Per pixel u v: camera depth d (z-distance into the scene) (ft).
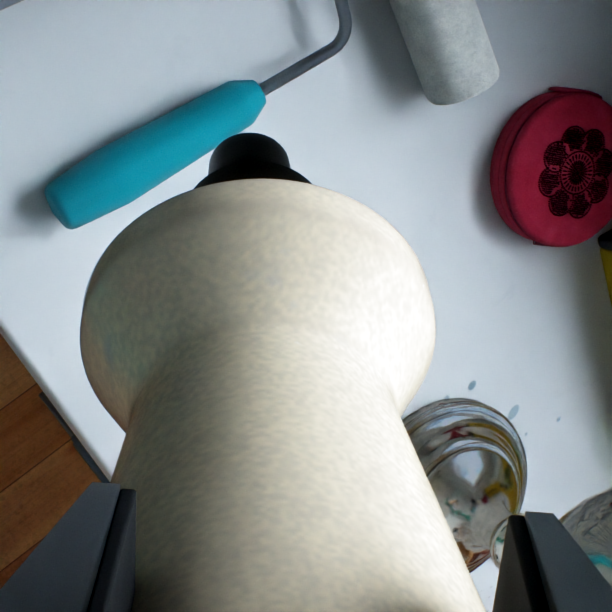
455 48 1.766
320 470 0.537
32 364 1.712
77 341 1.733
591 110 1.973
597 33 2.024
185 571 0.488
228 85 1.679
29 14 1.585
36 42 1.598
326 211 0.673
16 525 4.479
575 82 2.029
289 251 0.658
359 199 1.891
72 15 1.611
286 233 0.661
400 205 1.929
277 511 0.509
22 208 1.646
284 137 1.803
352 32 1.811
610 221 2.144
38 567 0.413
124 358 0.678
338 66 1.815
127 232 0.694
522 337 2.118
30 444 4.423
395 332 0.685
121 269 0.681
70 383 1.744
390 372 0.679
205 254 0.658
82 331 0.715
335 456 0.550
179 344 0.648
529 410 2.169
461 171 1.967
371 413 0.602
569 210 1.998
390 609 0.471
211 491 0.527
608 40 2.039
